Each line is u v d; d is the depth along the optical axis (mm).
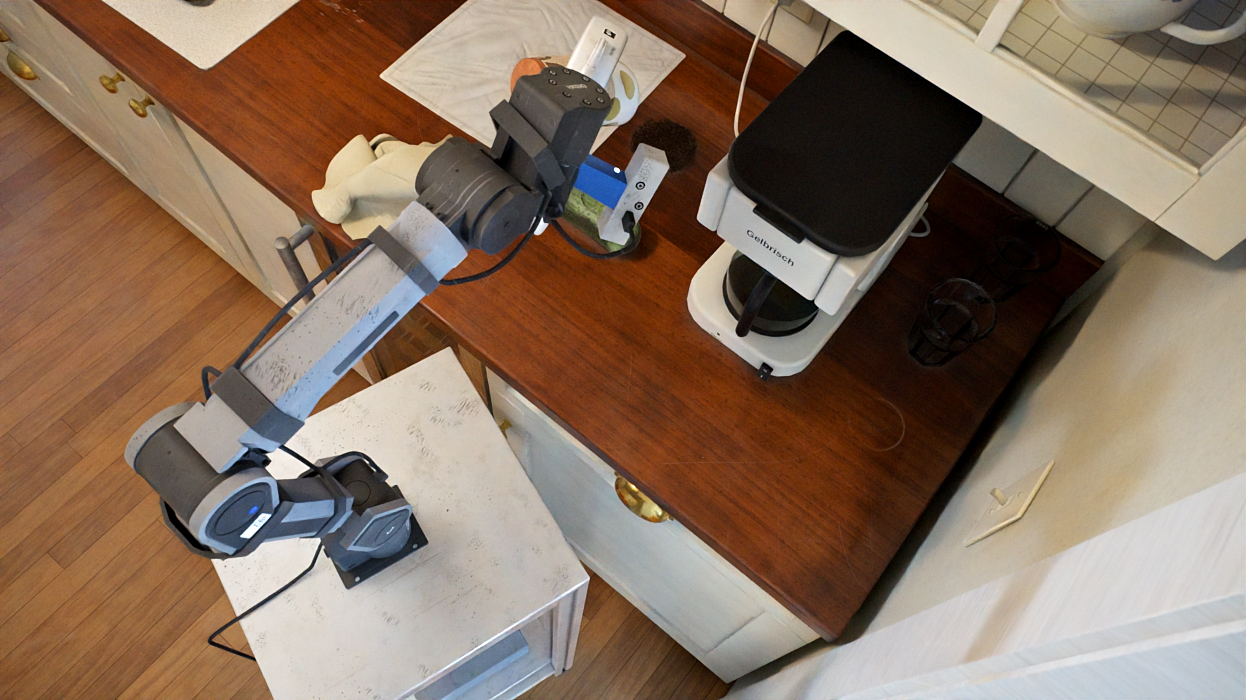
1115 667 462
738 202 930
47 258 2160
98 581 1856
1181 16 735
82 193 2244
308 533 783
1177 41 780
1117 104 743
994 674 585
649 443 1121
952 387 1189
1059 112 700
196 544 674
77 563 1868
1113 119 679
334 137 1279
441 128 1301
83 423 1995
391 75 1334
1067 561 566
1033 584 593
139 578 1866
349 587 978
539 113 649
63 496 1924
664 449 1119
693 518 1084
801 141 936
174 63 1311
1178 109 746
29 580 1846
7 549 1869
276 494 644
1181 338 728
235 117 1279
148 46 1321
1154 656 430
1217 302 708
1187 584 408
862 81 978
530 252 1224
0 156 2270
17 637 1799
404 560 1000
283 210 1396
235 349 2100
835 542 1086
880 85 978
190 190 1759
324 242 1378
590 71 710
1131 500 583
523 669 1711
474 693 1686
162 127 1532
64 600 1835
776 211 900
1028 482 827
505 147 679
